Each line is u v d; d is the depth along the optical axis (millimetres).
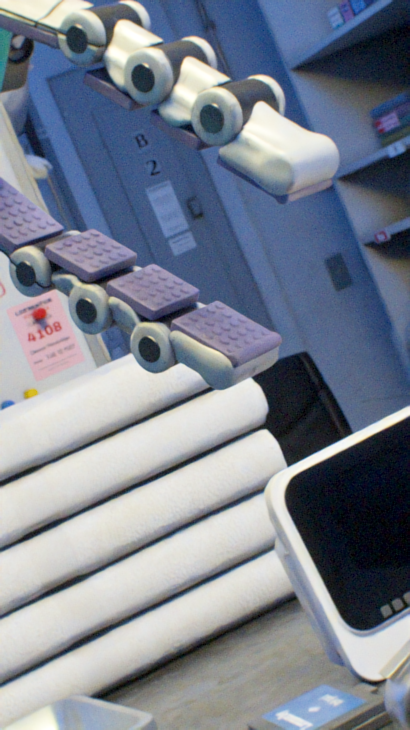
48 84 5065
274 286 5263
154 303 464
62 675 1445
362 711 1055
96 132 5103
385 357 5483
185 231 5170
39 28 456
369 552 1172
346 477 1181
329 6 4653
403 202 4680
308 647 1338
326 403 5015
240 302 5209
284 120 431
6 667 1427
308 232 5428
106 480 1472
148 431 1490
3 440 1446
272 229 5386
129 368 1494
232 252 5221
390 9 4155
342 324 5441
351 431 5025
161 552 1485
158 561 1481
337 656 1192
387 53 4702
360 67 4669
